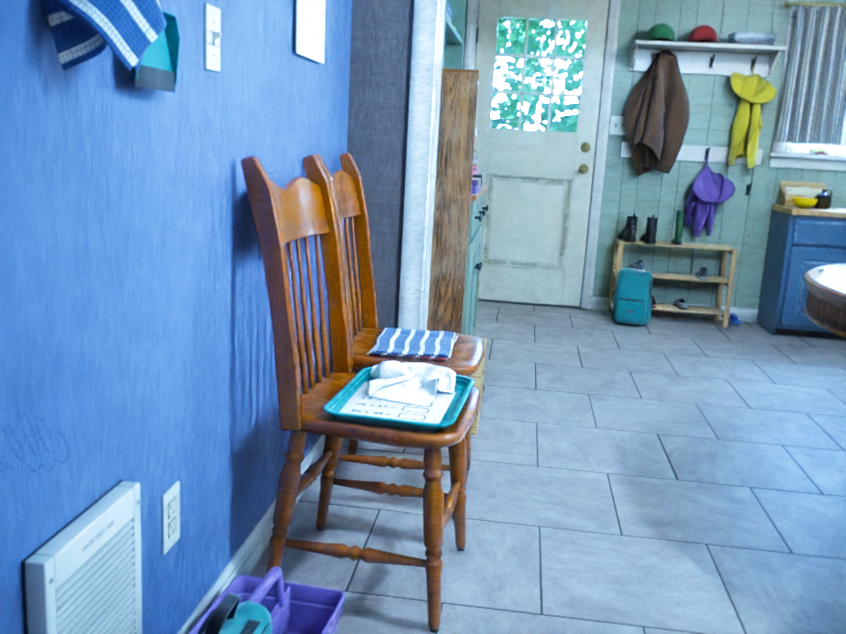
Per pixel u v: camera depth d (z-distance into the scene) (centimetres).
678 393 380.0
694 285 556.2
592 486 269.5
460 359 239.0
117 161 124.7
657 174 545.3
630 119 529.3
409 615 190.6
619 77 536.4
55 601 110.6
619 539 233.7
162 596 154.7
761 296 547.8
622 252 528.3
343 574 206.8
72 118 111.6
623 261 559.0
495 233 566.2
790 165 532.6
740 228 545.4
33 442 108.5
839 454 312.0
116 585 128.2
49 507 113.6
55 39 104.1
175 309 150.3
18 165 100.6
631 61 531.9
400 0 268.9
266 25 187.8
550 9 533.6
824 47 512.6
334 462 221.5
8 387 102.2
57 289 111.3
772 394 386.8
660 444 312.0
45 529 113.0
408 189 279.0
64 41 104.8
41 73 103.8
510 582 207.6
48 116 106.0
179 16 142.2
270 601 181.4
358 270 288.2
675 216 549.0
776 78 524.9
